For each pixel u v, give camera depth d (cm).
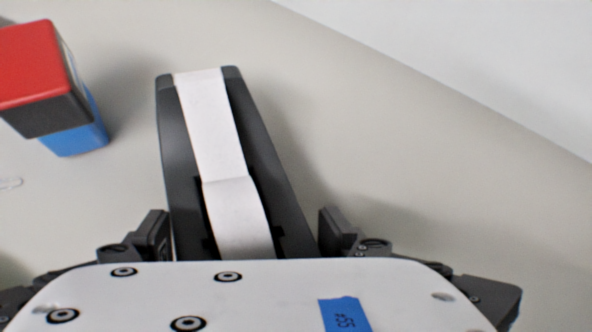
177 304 9.3
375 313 9.0
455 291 10.5
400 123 27.3
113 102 27.0
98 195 24.0
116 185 24.3
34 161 24.8
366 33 29.4
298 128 26.7
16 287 12.9
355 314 8.9
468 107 28.2
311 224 23.8
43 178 24.3
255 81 28.3
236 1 31.9
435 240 23.7
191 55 29.1
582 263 23.4
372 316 8.9
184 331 8.1
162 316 8.7
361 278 11.0
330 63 29.4
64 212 23.4
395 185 25.2
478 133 27.3
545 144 27.2
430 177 25.6
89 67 28.3
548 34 21.3
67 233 22.8
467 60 26.1
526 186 25.6
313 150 26.1
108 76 28.0
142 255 15.4
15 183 24.0
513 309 12.4
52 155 25.0
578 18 19.5
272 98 27.7
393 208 24.5
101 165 24.9
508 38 23.0
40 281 12.9
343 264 12.2
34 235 22.6
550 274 23.0
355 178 25.3
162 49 29.3
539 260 23.4
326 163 25.7
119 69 28.3
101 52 29.0
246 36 30.2
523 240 23.9
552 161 26.6
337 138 26.5
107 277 11.0
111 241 22.8
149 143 25.7
